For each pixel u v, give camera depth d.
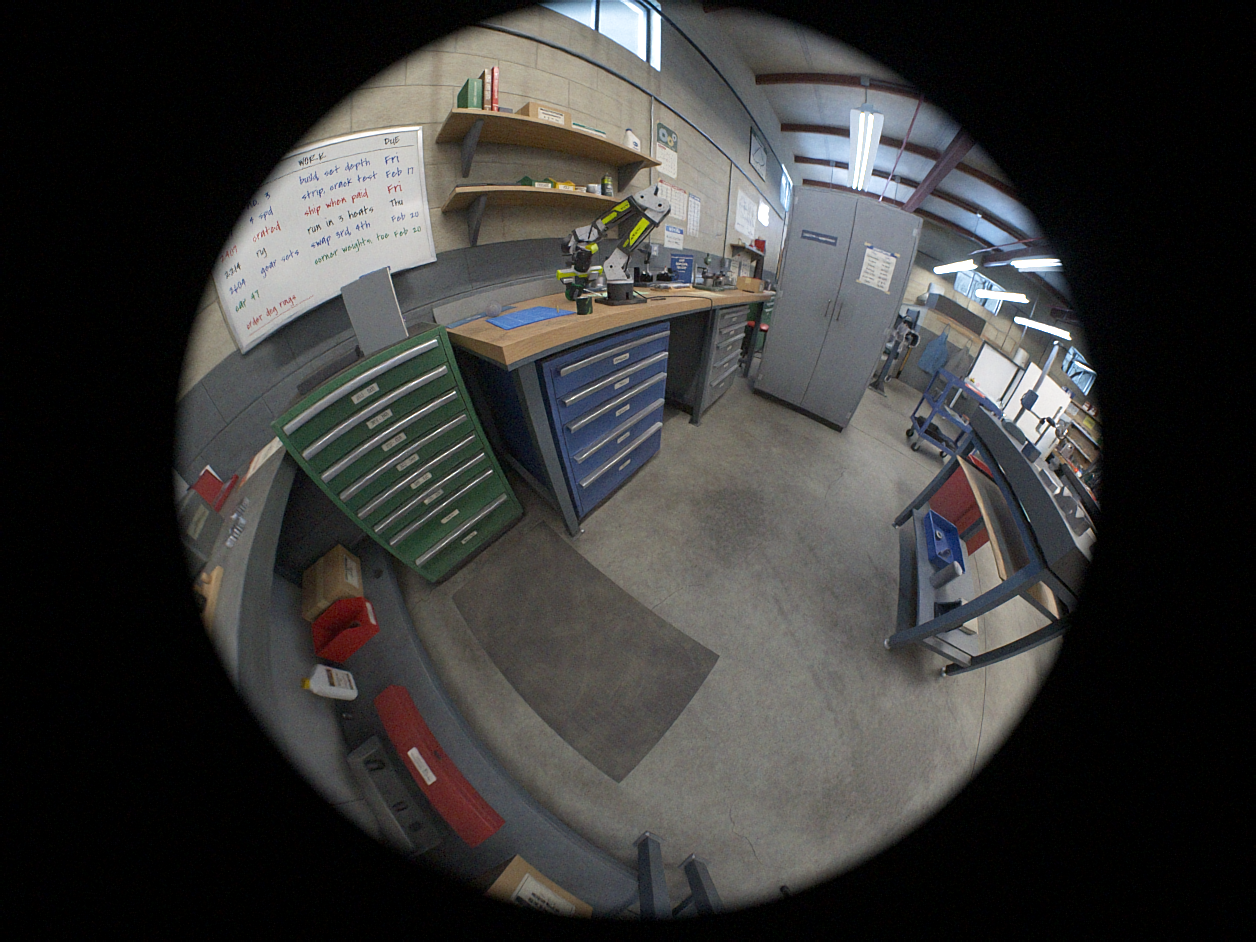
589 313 0.638
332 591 0.433
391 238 0.438
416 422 0.566
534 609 0.846
